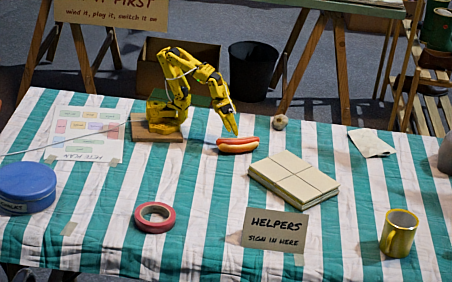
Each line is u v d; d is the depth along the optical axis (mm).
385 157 2311
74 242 1845
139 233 1890
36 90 2443
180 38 4698
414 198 2140
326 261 1871
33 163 1992
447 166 2248
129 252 1843
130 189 2042
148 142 2248
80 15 3432
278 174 2110
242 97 4077
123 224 1913
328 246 1921
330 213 2041
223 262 1841
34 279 1475
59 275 2507
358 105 4191
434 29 3555
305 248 1906
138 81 3999
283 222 1872
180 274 1842
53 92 2443
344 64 3531
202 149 2246
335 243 1934
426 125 3781
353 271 1849
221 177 2133
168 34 4731
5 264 2653
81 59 3613
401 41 5013
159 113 2263
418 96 4359
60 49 4408
